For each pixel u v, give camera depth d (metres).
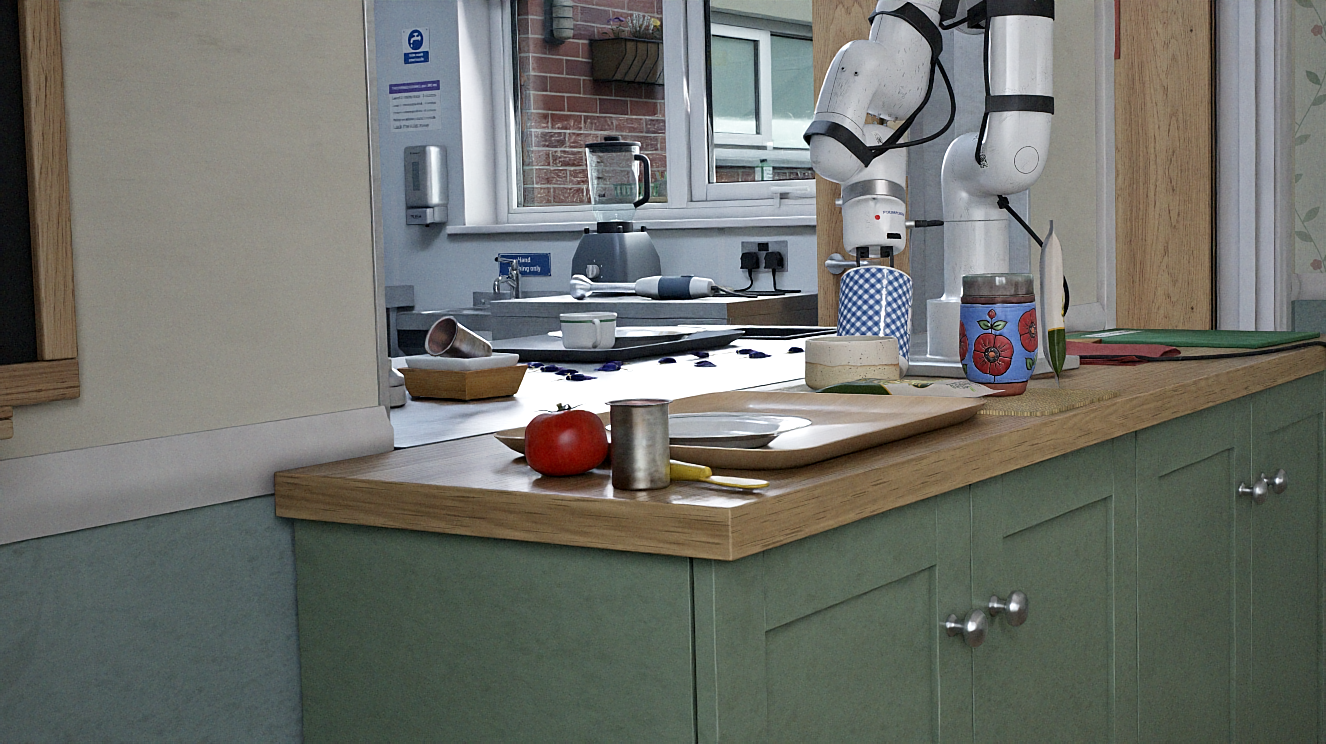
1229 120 4.034
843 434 1.619
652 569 1.317
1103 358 2.331
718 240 5.017
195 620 1.461
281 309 1.531
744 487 1.309
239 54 1.485
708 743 1.304
